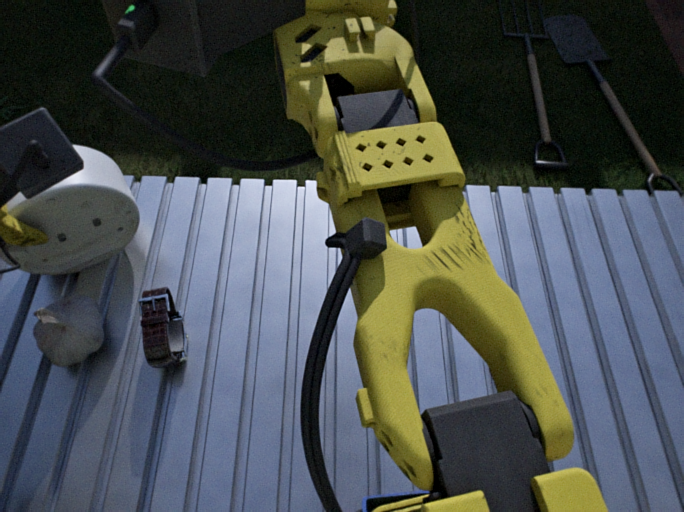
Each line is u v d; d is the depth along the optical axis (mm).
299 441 424
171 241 519
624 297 508
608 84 1991
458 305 180
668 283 515
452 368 468
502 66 2006
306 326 477
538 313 492
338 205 196
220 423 429
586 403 449
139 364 452
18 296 481
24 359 451
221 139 1770
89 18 2083
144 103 1846
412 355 475
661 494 413
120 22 192
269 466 413
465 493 144
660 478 419
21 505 392
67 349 421
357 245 177
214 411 434
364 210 194
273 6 225
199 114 1827
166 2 198
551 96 1944
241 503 409
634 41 2111
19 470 405
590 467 429
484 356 184
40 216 429
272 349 464
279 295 492
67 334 420
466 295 177
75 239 472
